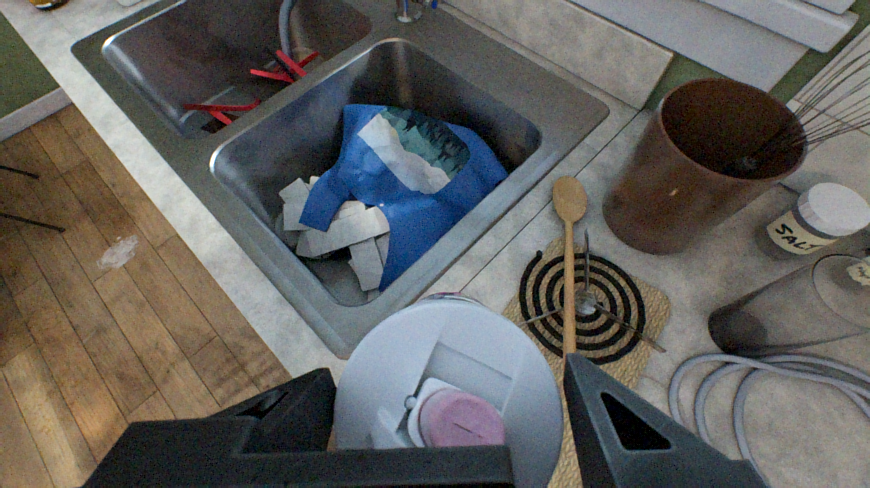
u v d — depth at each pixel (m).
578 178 0.549
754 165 0.387
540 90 0.627
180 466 0.078
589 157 0.565
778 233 0.459
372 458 0.074
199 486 0.074
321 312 0.471
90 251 1.573
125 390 1.321
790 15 0.396
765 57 0.445
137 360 1.366
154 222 1.625
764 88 0.465
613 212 0.489
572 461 0.389
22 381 1.347
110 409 1.295
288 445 0.099
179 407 1.290
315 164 0.766
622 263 0.488
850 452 0.388
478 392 0.131
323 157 0.770
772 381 0.420
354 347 0.448
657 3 0.488
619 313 0.455
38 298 1.487
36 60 1.780
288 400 0.107
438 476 0.070
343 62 0.674
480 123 0.694
